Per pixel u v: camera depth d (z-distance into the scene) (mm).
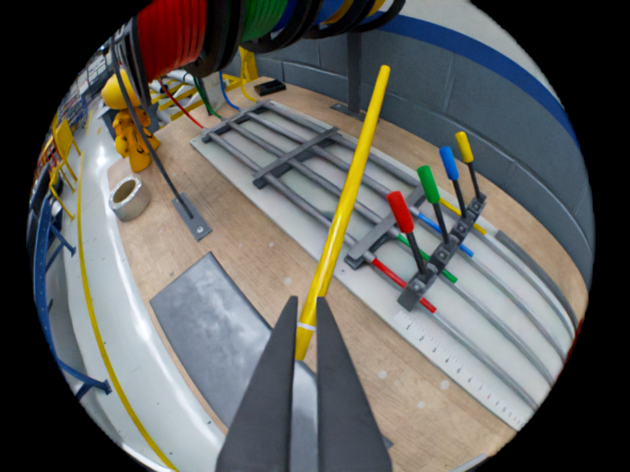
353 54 497
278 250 423
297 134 586
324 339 105
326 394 78
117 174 620
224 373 315
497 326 296
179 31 176
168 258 430
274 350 98
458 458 197
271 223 455
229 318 362
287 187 451
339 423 66
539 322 272
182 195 514
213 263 417
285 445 58
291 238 430
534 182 389
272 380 83
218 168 541
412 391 282
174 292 390
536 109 280
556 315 277
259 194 481
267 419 67
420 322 324
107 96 396
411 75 486
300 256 413
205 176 548
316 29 385
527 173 396
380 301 348
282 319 117
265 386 80
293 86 790
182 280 403
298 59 716
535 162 360
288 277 394
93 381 879
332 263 143
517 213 426
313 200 461
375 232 381
